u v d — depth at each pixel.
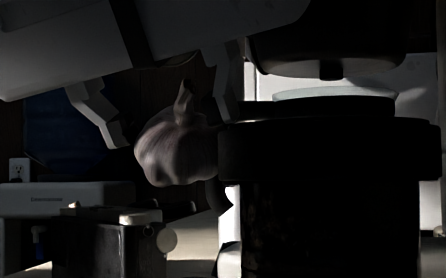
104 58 0.358
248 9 0.322
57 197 1.723
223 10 0.326
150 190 2.053
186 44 0.340
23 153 2.127
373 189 0.296
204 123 0.384
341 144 0.284
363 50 0.446
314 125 0.286
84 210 0.571
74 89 0.381
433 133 0.305
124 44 0.351
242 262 0.331
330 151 0.284
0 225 1.752
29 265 1.844
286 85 0.936
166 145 0.371
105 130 0.388
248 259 0.322
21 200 1.740
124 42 0.346
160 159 0.371
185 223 1.260
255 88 0.945
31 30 0.365
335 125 0.284
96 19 0.350
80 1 0.351
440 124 0.539
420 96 0.905
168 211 0.531
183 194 2.035
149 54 0.347
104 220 0.531
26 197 1.738
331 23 0.442
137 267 0.468
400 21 0.454
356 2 0.438
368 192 0.295
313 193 0.296
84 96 0.381
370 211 0.295
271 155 0.294
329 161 0.284
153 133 0.377
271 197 0.307
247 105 0.483
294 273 0.299
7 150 2.136
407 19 0.461
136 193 2.060
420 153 0.296
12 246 1.797
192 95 0.354
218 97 0.357
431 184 0.898
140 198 2.057
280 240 0.303
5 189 1.749
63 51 0.364
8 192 1.747
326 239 0.294
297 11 0.317
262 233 0.311
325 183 0.295
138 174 2.061
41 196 1.731
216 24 0.330
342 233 0.294
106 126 0.387
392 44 0.453
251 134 0.302
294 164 0.288
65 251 0.570
